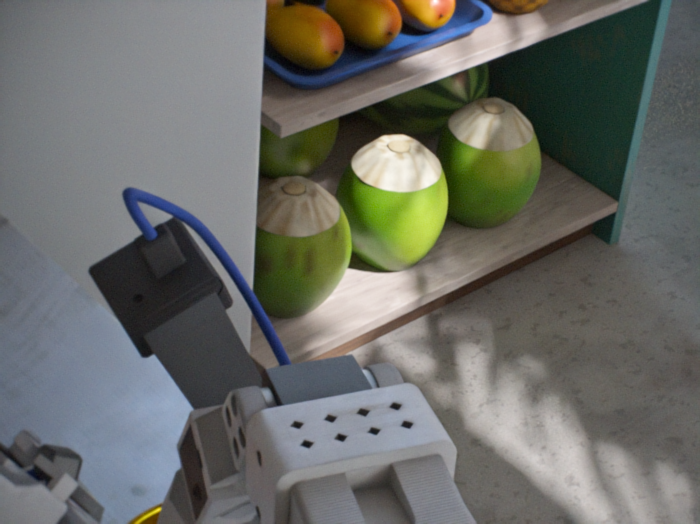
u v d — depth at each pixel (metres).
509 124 2.362
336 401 0.461
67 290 0.958
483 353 2.357
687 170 2.821
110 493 0.831
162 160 1.791
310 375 0.478
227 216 1.916
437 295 2.334
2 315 0.934
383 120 2.565
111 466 0.846
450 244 2.415
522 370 2.336
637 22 2.389
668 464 2.211
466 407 2.259
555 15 2.203
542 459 2.191
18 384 0.889
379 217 2.252
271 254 2.133
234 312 2.021
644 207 2.713
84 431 0.865
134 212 0.507
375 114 2.564
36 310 0.940
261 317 0.551
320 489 0.436
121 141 1.733
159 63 1.712
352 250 2.341
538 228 2.473
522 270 2.530
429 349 2.351
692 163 2.841
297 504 0.433
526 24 2.174
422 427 0.454
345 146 2.598
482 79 2.542
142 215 0.510
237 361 0.530
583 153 2.579
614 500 2.143
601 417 2.273
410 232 2.262
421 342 2.362
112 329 0.934
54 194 1.706
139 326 0.523
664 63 3.121
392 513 0.440
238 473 0.482
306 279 2.157
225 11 1.739
